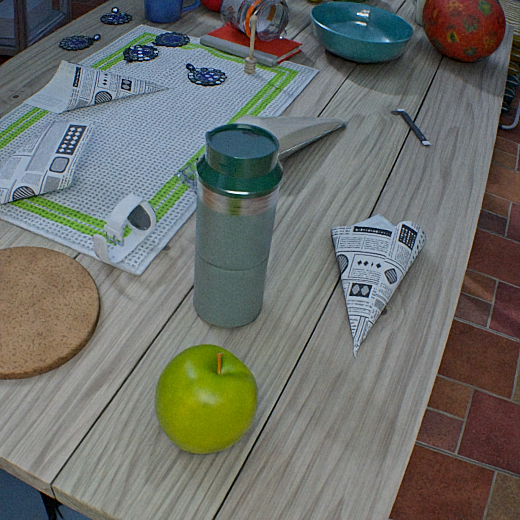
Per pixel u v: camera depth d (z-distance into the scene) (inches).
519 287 76.04
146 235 31.30
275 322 28.70
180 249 31.56
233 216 23.88
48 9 107.94
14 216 32.14
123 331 27.58
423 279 31.44
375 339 28.42
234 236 24.51
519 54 98.82
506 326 71.03
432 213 35.35
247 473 23.17
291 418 25.11
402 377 26.97
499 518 53.12
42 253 29.86
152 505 21.84
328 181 36.58
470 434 60.04
